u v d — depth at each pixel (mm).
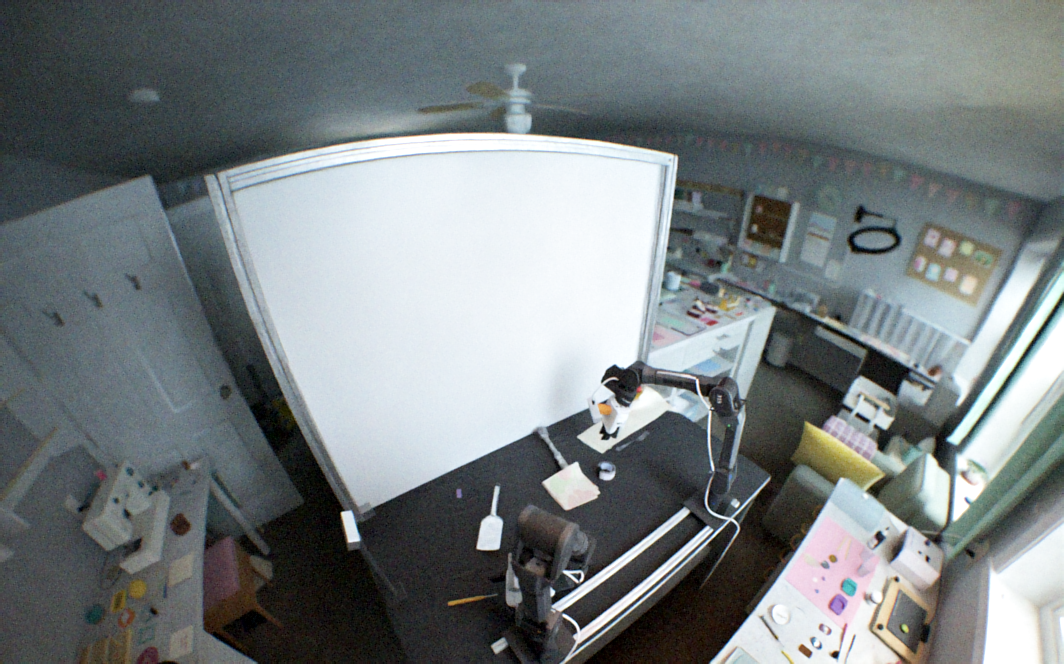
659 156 941
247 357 2183
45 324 680
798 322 3261
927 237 1971
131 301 919
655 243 1198
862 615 843
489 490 1180
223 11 480
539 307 1087
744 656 799
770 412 2943
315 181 534
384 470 1063
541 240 948
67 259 656
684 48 1119
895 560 934
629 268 1215
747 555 1873
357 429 929
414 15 820
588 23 977
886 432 2014
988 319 1768
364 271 714
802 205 2805
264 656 1346
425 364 959
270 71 955
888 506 1329
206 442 1464
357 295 735
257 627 1450
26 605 479
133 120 822
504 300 997
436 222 748
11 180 556
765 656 797
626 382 1036
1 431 529
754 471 1253
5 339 566
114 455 1099
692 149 3419
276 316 638
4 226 453
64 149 722
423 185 675
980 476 1113
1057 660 374
